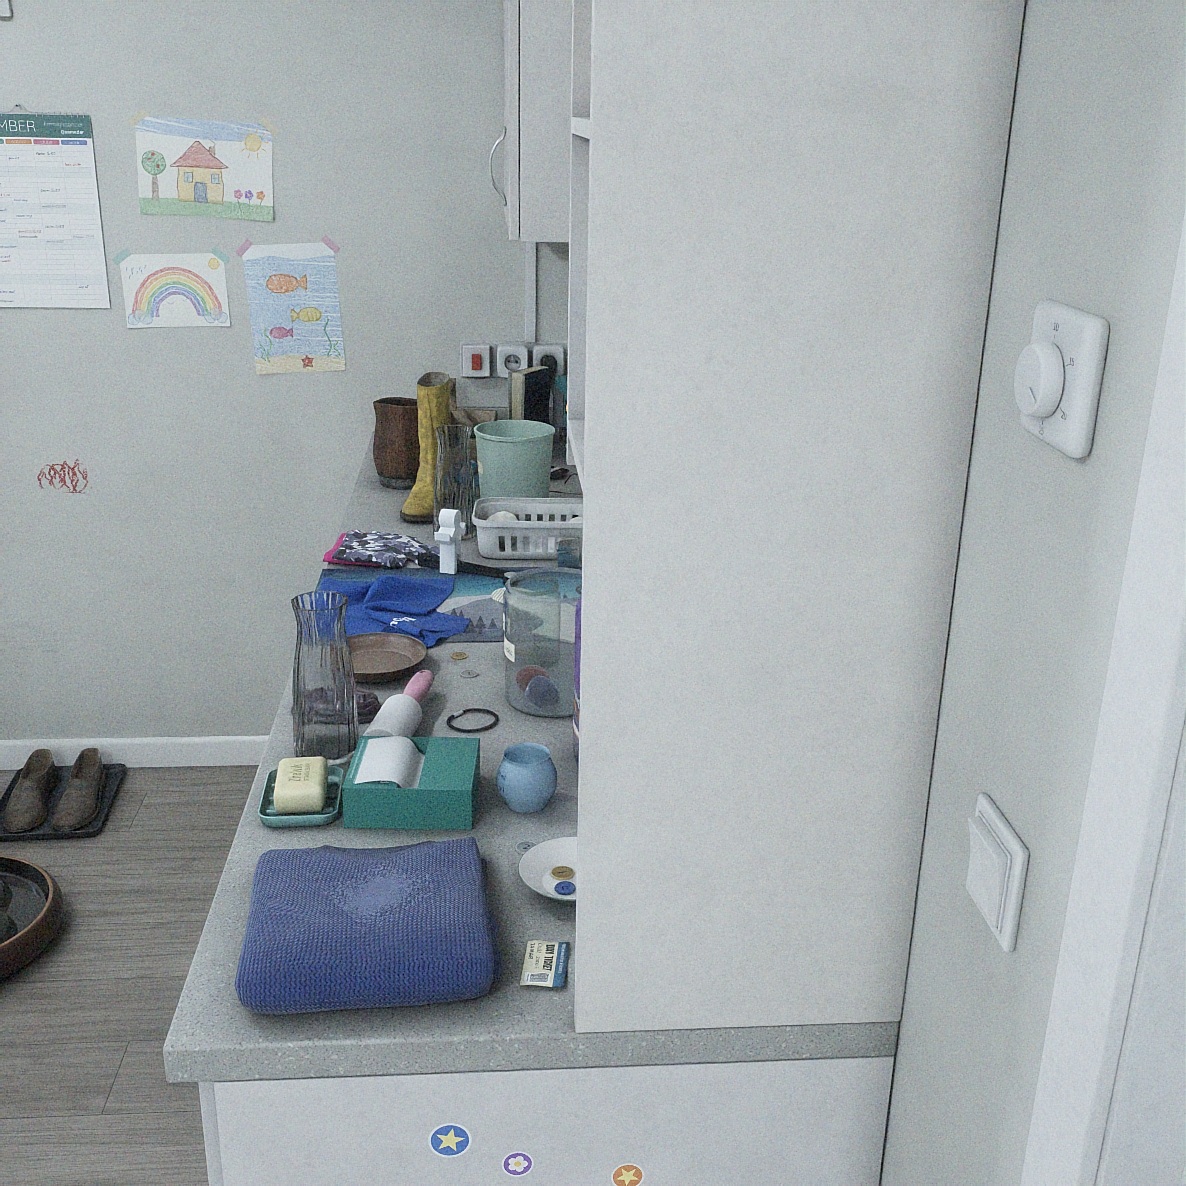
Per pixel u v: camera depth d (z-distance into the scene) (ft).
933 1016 3.591
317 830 4.799
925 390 3.196
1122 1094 2.515
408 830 4.812
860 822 3.607
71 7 9.396
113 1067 7.915
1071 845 2.728
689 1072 3.858
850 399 3.189
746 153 2.970
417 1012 3.853
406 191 10.009
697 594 3.335
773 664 3.420
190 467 10.616
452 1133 3.866
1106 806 2.465
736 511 3.265
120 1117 7.530
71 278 10.017
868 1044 3.874
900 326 3.136
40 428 10.413
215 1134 3.879
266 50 9.593
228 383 10.406
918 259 3.084
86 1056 8.001
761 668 3.421
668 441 3.189
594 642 3.358
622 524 3.254
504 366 10.367
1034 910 2.917
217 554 10.886
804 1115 3.948
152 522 10.749
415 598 6.998
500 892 4.446
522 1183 3.954
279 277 10.151
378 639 6.366
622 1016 3.770
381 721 5.266
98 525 10.722
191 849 10.222
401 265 10.196
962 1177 3.379
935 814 3.561
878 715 3.496
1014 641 3.015
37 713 11.250
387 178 9.966
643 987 3.741
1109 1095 2.535
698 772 3.513
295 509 10.805
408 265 10.200
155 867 9.973
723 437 3.197
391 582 6.932
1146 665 2.310
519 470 8.195
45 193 9.792
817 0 2.871
